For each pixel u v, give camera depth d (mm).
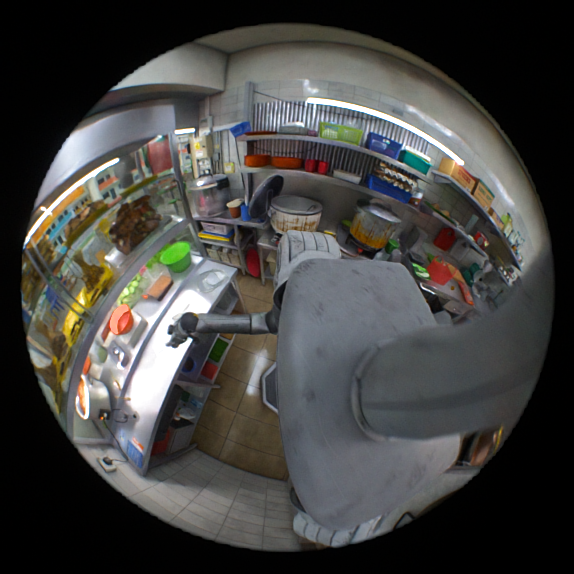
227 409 982
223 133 872
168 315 682
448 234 933
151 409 357
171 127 261
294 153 977
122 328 446
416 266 951
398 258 977
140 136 169
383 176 724
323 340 97
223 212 1329
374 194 857
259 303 1695
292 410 71
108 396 246
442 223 901
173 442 438
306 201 1276
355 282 132
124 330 426
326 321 106
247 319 491
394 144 517
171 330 437
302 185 1205
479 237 599
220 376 1166
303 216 1046
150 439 247
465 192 423
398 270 151
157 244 531
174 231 610
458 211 708
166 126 236
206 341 926
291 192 1290
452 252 978
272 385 967
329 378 81
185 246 849
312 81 368
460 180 409
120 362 371
